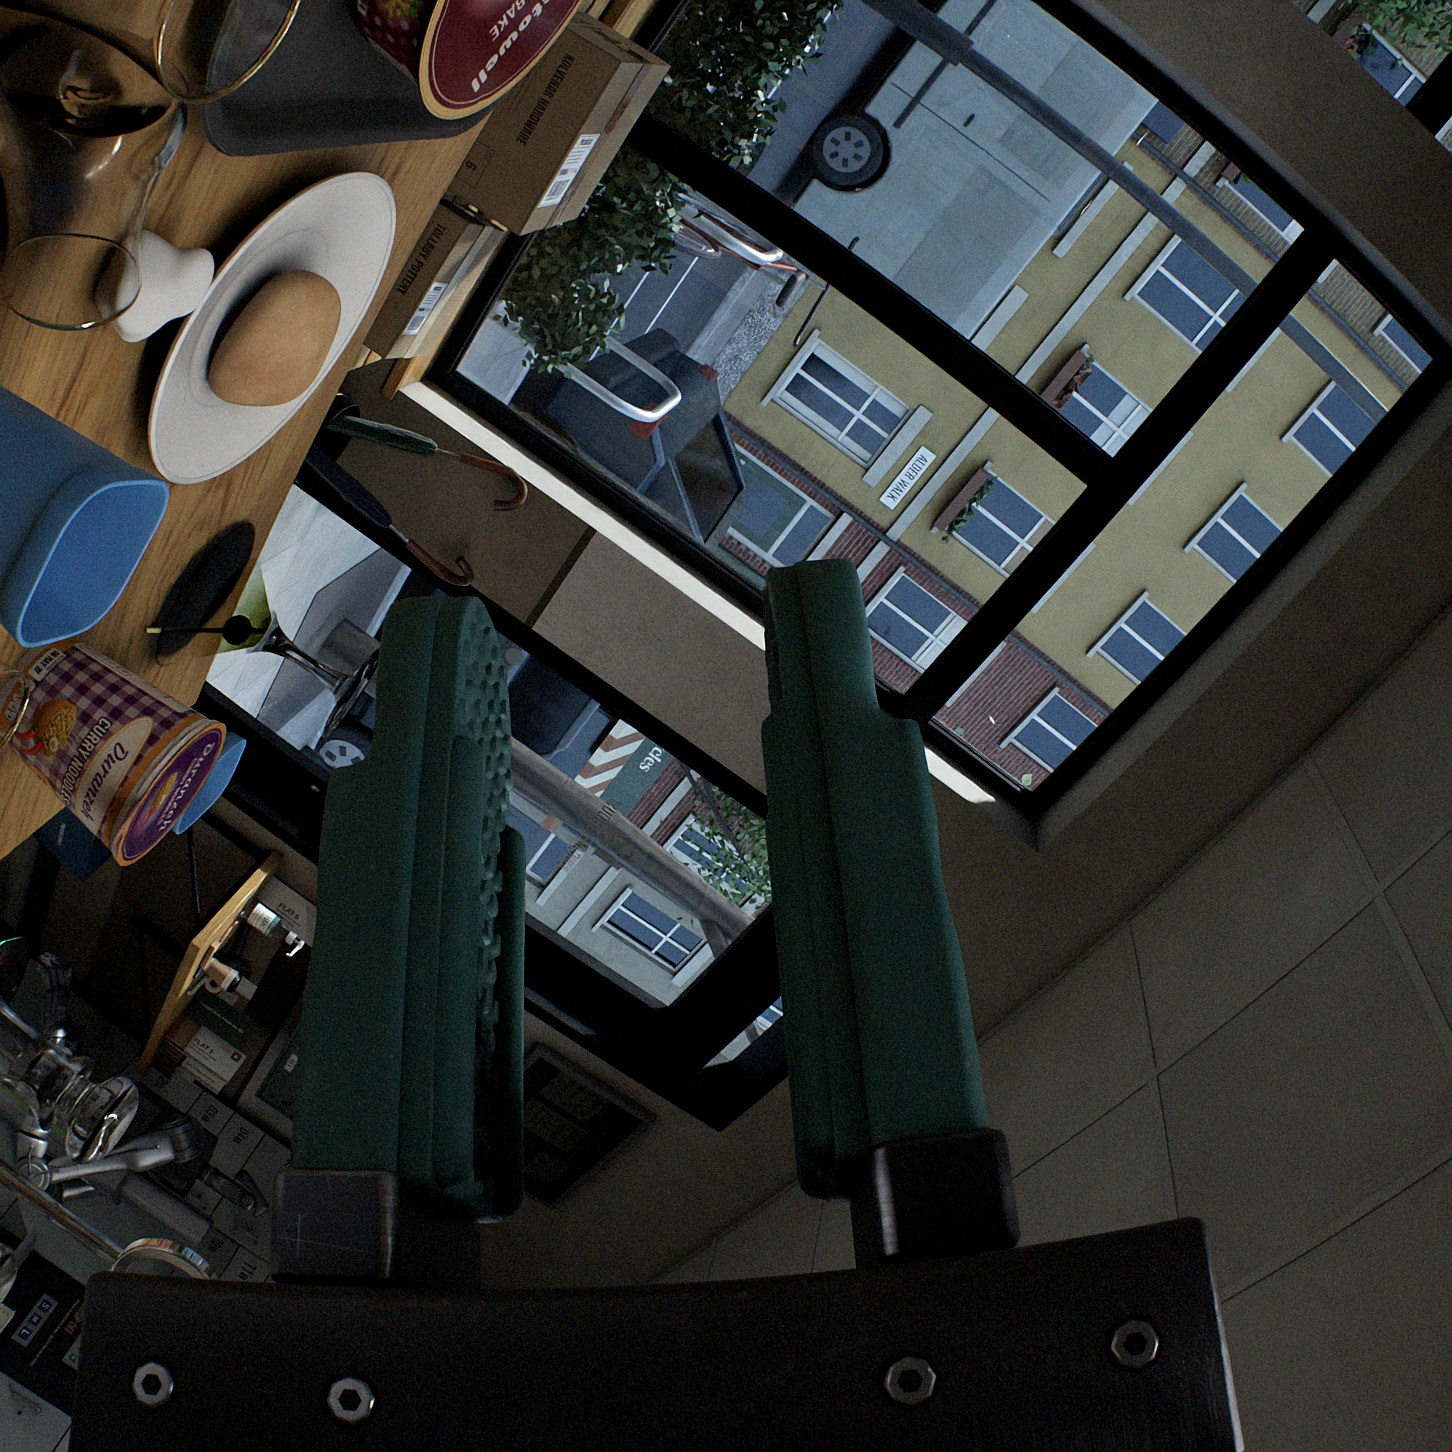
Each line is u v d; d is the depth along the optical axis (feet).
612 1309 0.251
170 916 10.644
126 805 1.665
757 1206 10.770
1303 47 5.432
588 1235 11.576
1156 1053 6.923
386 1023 0.327
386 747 0.386
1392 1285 4.070
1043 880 8.382
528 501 7.834
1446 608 6.742
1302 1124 5.288
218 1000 9.845
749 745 8.363
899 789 0.363
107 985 11.474
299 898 9.989
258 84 1.229
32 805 2.097
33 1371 8.216
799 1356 0.242
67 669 1.703
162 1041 9.443
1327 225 6.268
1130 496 7.415
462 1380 0.241
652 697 8.345
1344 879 6.247
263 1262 10.494
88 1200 9.765
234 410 1.830
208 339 1.586
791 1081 0.390
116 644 2.049
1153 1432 0.222
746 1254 10.248
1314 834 6.810
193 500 1.979
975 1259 0.253
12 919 11.063
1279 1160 5.266
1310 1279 4.517
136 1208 8.797
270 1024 11.049
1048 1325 0.240
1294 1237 4.798
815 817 0.362
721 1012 10.078
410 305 6.164
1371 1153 4.706
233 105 1.201
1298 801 7.202
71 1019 11.130
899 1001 0.322
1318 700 7.275
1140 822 7.994
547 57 5.298
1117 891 8.296
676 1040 10.535
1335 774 6.972
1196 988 6.986
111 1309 0.250
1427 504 6.489
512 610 8.251
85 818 1.702
